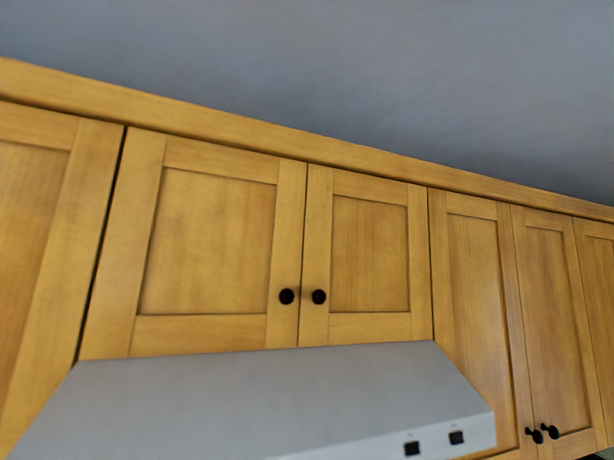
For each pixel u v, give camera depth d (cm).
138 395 33.7
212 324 42.9
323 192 54.8
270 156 51.9
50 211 38.5
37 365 34.6
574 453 68.5
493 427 43.0
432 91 56.3
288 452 31.4
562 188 111.2
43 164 39.2
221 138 47.1
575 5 37.2
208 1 39.4
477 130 70.4
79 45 49.0
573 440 69.2
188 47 48.1
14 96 37.6
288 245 50.0
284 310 47.6
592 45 43.3
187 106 45.4
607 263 92.3
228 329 43.7
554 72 49.3
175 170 45.7
